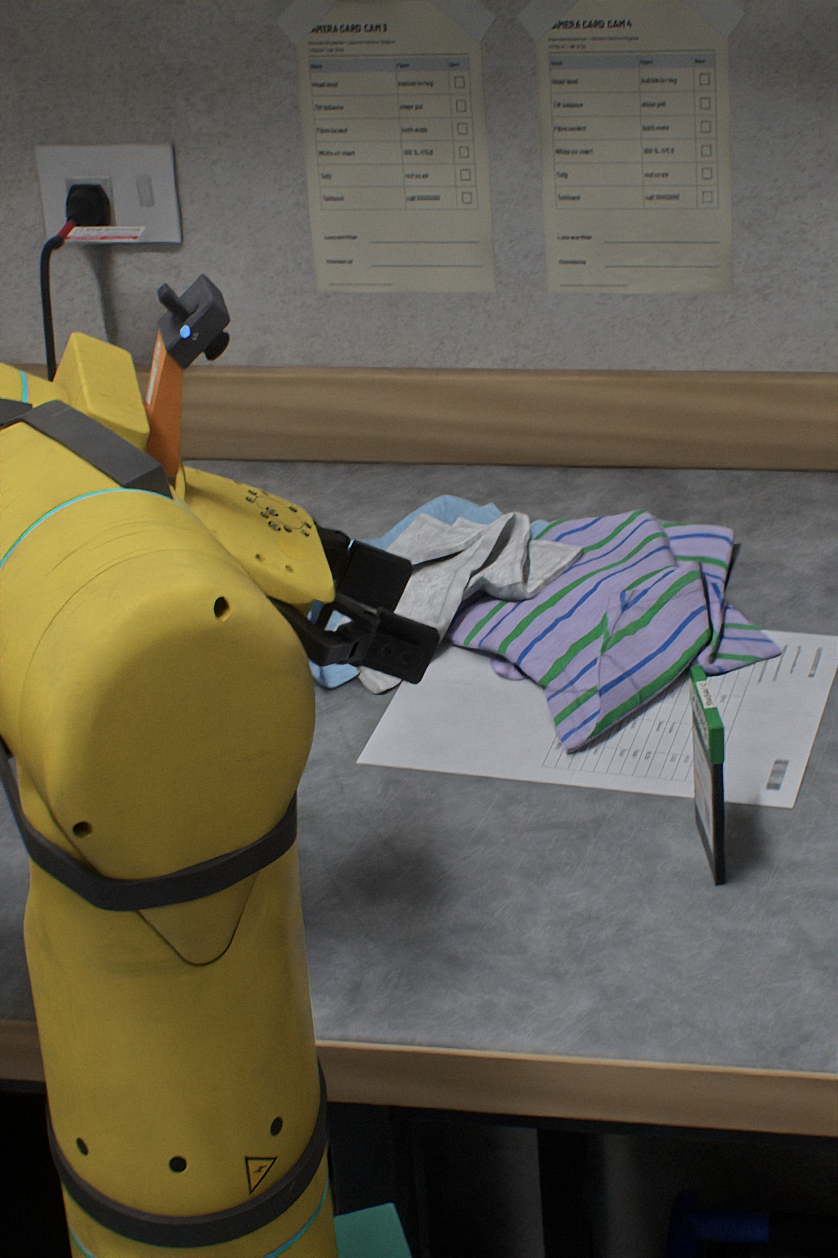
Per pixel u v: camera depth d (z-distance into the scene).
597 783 1.730
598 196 2.050
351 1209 1.628
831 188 2.012
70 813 1.059
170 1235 1.169
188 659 1.054
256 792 1.090
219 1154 1.161
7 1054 1.575
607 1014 1.525
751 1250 2.444
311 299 2.136
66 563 1.086
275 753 1.088
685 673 1.839
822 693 1.803
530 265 2.087
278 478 2.154
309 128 2.075
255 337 2.160
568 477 2.114
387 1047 1.518
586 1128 1.577
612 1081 1.495
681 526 1.993
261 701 1.076
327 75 2.054
